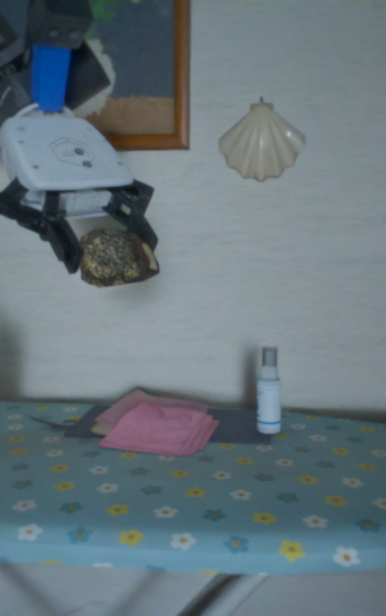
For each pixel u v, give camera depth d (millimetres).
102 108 904
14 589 1030
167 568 461
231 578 687
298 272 901
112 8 885
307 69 866
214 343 932
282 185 889
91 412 804
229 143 881
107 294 946
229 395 938
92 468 606
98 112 906
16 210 468
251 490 549
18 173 487
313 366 915
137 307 942
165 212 918
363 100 860
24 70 562
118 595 1005
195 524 484
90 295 951
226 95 885
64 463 621
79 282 950
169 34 878
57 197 482
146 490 550
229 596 628
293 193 888
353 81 859
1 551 476
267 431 707
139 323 945
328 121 870
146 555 461
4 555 477
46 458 637
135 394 808
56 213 470
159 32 880
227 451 654
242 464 614
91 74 551
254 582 620
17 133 500
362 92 859
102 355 960
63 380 974
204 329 931
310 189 884
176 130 885
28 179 473
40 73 499
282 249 900
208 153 899
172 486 559
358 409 913
